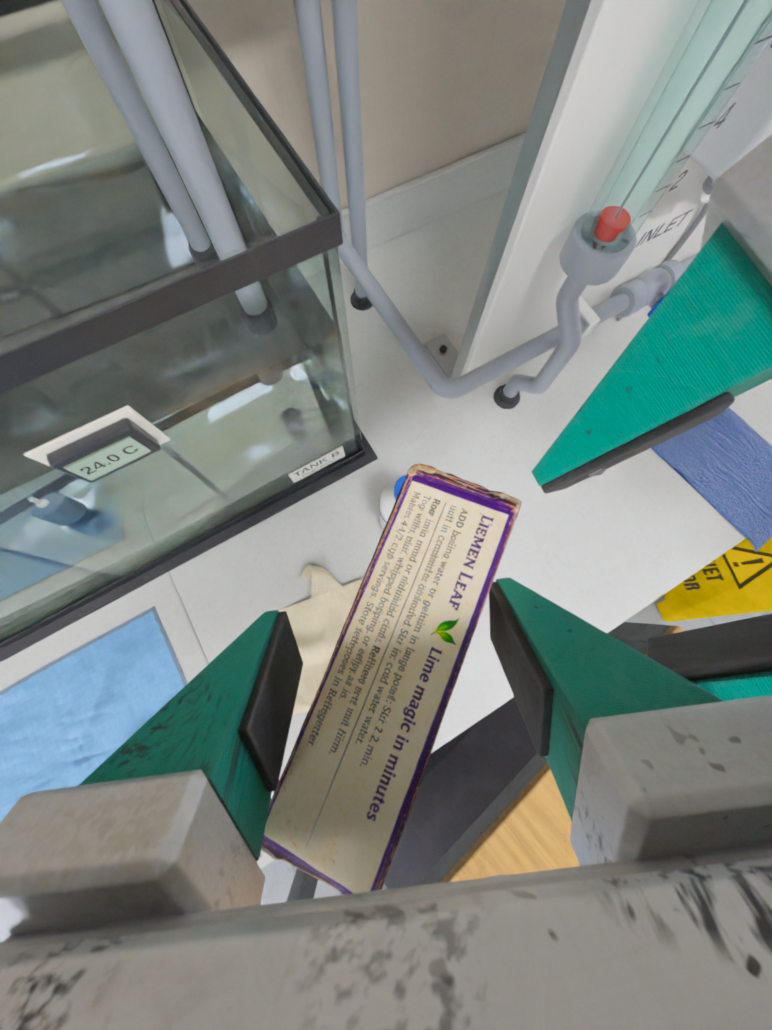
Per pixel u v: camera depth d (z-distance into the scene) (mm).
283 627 88
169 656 440
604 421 66
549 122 228
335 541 478
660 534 486
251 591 461
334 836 70
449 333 562
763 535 485
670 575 472
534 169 251
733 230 51
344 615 449
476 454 512
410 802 70
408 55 421
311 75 316
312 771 73
